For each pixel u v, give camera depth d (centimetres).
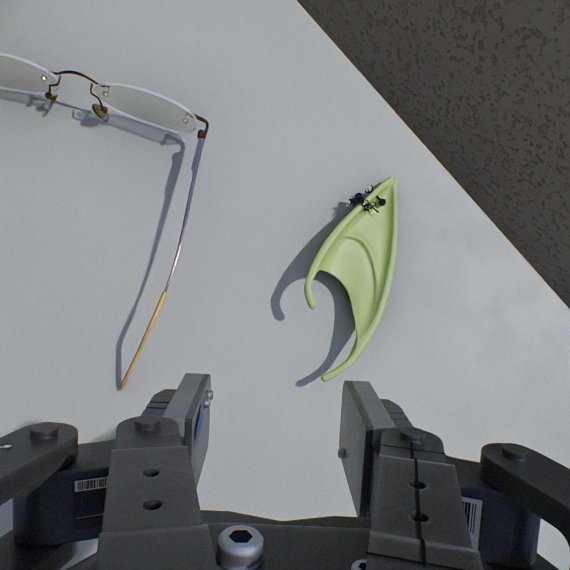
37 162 27.6
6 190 27.2
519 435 28.4
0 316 26.4
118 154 28.1
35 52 28.3
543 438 28.5
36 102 28.0
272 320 27.8
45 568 9.8
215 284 27.7
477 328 28.9
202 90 29.0
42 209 27.3
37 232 27.1
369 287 27.6
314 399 27.5
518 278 29.6
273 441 27.0
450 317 28.8
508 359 28.9
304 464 27.0
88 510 10.2
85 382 26.4
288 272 28.2
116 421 26.3
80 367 26.4
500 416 28.4
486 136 80.6
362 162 29.5
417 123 92.0
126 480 7.7
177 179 28.2
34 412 25.9
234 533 7.1
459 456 27.9
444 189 29.8
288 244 28.4
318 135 29.4
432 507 7.4
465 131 83.6
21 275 26.7
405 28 78.8
